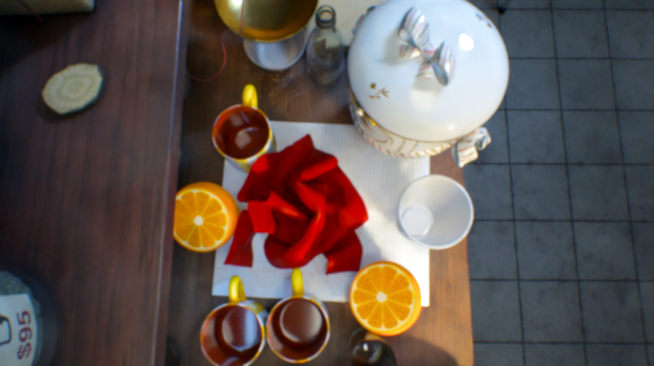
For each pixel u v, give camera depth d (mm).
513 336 1500
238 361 618
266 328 592
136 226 331
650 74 1679
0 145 343
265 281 694
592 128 1639
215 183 724
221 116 649
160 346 323
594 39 1706
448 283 694
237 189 721
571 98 1661
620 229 1568
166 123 346
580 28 1715
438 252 703
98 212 333
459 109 498
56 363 313
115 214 333
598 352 1490
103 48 358
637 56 1693
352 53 530
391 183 723
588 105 1655
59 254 327
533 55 1693
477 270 1541
